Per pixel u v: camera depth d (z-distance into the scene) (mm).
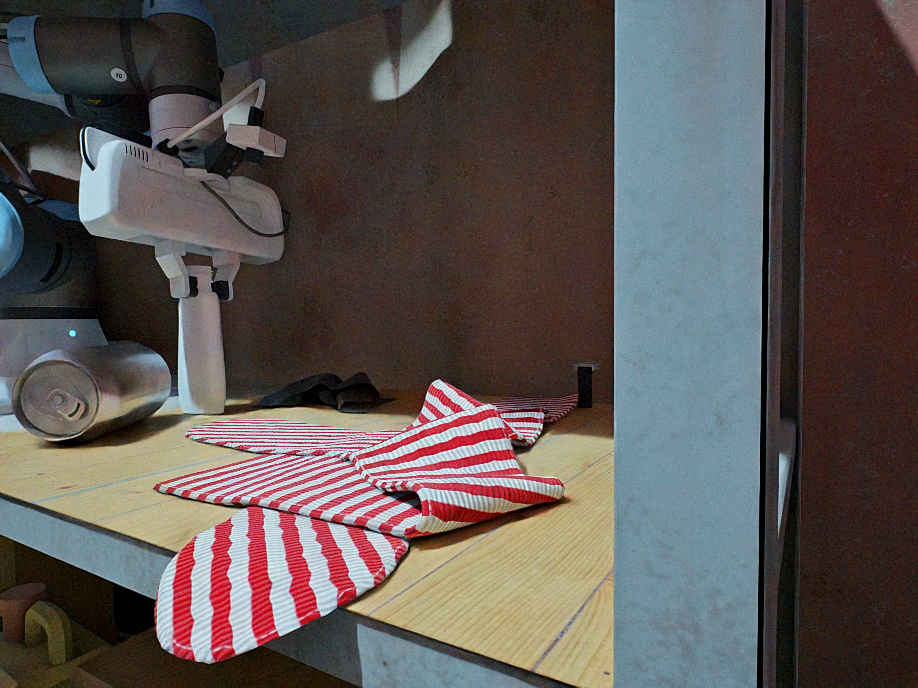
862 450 531
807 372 540
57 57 495
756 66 106
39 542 272
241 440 389
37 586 697
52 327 604
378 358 822
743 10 107
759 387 108
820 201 532
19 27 487
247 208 577
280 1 667
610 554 204
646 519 120
